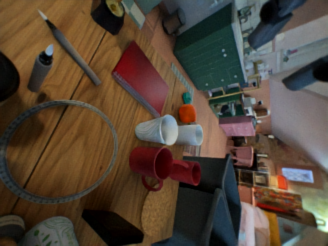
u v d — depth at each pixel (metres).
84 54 0.289
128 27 0.393
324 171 3.455
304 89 2.076
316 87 1.971
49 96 0.236
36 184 0.214
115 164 0.326
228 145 4.438
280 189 3.818
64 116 0.251
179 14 1.709
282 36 1.871
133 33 0.407
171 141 0.347
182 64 2.217
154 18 1.758
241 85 2.483
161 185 0.327
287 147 4.108
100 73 0.314
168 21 1.817
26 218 0.203
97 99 0.303
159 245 0.745
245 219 2.300
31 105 0.217
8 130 0.194
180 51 1.945
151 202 0.402
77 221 0.255
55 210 0.230
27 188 0.206
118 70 0.338
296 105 2.490
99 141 0.300
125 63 0.358
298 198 3.364
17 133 0.202
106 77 0.325
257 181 4.004
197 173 0.492
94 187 0.282
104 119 0.311
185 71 2.341
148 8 1.524
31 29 0.224
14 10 0.210
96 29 0.315
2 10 0.200
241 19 1.720
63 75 0.255
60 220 0.226
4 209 0.187
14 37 0.208
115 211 0.317
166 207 0.456
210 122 3.193
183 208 0.596
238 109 3.370
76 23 0.281
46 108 0.231
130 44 0.380
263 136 4.624
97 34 0.316
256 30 0.100
